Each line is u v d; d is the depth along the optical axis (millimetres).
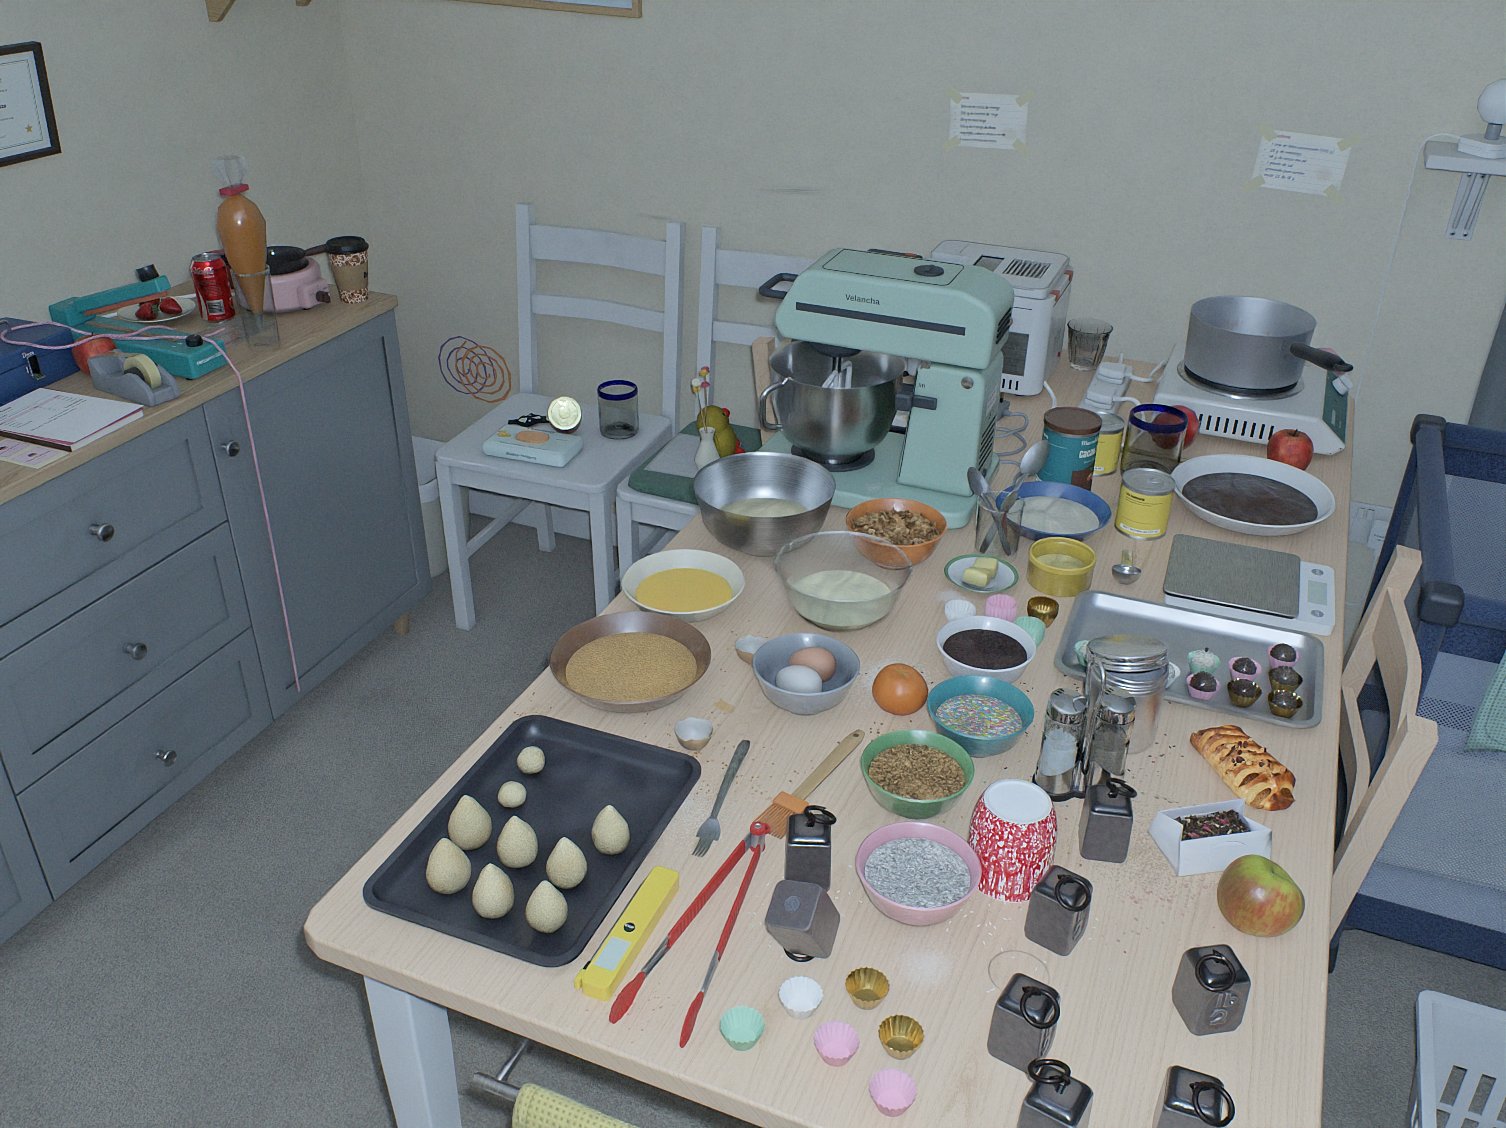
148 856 2331
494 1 2725
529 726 1445
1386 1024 2043
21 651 1936
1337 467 2070
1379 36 2148
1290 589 1698
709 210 2777
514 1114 1103
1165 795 1377
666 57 2653
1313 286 2372
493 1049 1981
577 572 3207
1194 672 1558
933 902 1186
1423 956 2165
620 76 2713
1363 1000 2083
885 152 2567
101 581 2048
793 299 1841
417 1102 1334
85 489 1983
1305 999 1143
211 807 2446
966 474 1866
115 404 2065
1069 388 2338
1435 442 2192
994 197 2524
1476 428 2244
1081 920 1182
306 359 2381
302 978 2095
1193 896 1250
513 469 2688
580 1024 1110
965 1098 1051
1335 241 2322
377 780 2519
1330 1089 1938
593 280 2976
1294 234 2343
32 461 1915
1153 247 2451
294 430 2399
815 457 1972
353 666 2849
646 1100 1907
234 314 2446
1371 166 2243
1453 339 2321
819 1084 1061
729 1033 1103
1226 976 1080
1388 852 1999
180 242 2626
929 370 1812
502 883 1194
